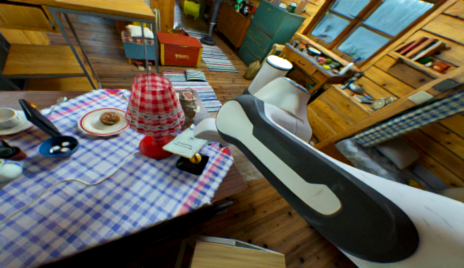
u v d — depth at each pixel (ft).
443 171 4.811
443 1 4.278
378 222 0.306
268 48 8.511
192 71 7.607
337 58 6.474
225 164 2.281
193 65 8.224
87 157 1.845
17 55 3.705
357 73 6.147
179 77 7.423
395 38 5.172
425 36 4.640
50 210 1.453
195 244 1.892
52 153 1.734
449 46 4.322
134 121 1.345
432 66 4.416
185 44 7.098
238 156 3.574
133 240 1.814
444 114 3.290
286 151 0.480
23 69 3.477
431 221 0.297
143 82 1.311
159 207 1.702
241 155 3.628
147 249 1.854
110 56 7.105
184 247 2.989
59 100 2.242
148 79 1.306
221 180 2.100
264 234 3.894
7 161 1.614
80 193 1.598
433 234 0.287
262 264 1.927
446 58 4.399
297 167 0.440
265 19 8.224
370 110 5.170
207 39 10.788
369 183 0.362
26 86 3.987
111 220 1.522
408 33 4.886
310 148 0.464
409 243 0.287
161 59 7.333
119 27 8.224
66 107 2.211
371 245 0.309
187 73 7.509
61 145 1.827
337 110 5.984
